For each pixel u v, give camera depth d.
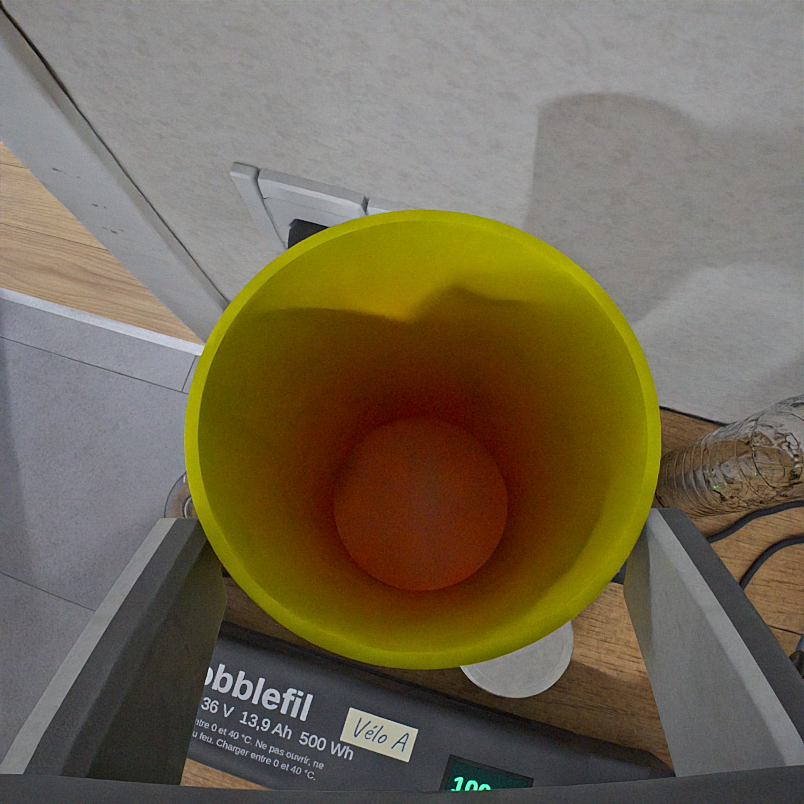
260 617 0.493
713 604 0.088
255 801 0.051
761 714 0.069
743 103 0.205
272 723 0.419
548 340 0.144
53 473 1.441
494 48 0.219
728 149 0.229
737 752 0.074
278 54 0.254
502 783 0.405
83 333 1.511
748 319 0.346
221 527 0.111
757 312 0.335
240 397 0.133
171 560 0.102
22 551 1.404
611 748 0.436
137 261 0.527
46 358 1.501
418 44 0.228
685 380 0.457
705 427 0.514
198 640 0.106
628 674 0.476
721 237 0.283
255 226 0.424
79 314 1.521
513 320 0.148
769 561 0.490
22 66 0.285
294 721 0.418
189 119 0.320
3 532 1.415
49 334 1.514
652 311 0.372
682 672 0.093
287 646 0.459
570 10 0.193
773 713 0.069
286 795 0.052
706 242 0.291
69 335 1.511
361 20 0.224
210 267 0.529
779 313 0.329
